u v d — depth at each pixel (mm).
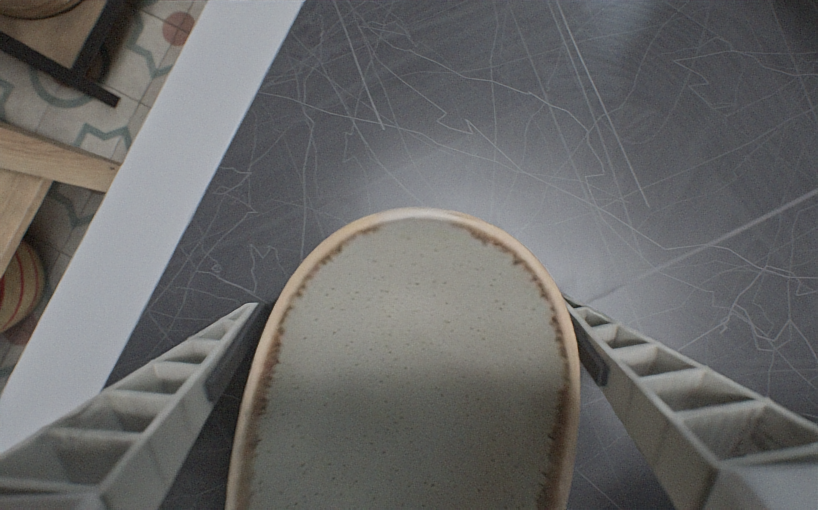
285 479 99
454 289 96
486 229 83
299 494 100
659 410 62
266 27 122
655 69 113
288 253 116
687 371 71
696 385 72
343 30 118
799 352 107
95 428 69
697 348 109
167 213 121
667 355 78
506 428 99
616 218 112
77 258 122
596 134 113
